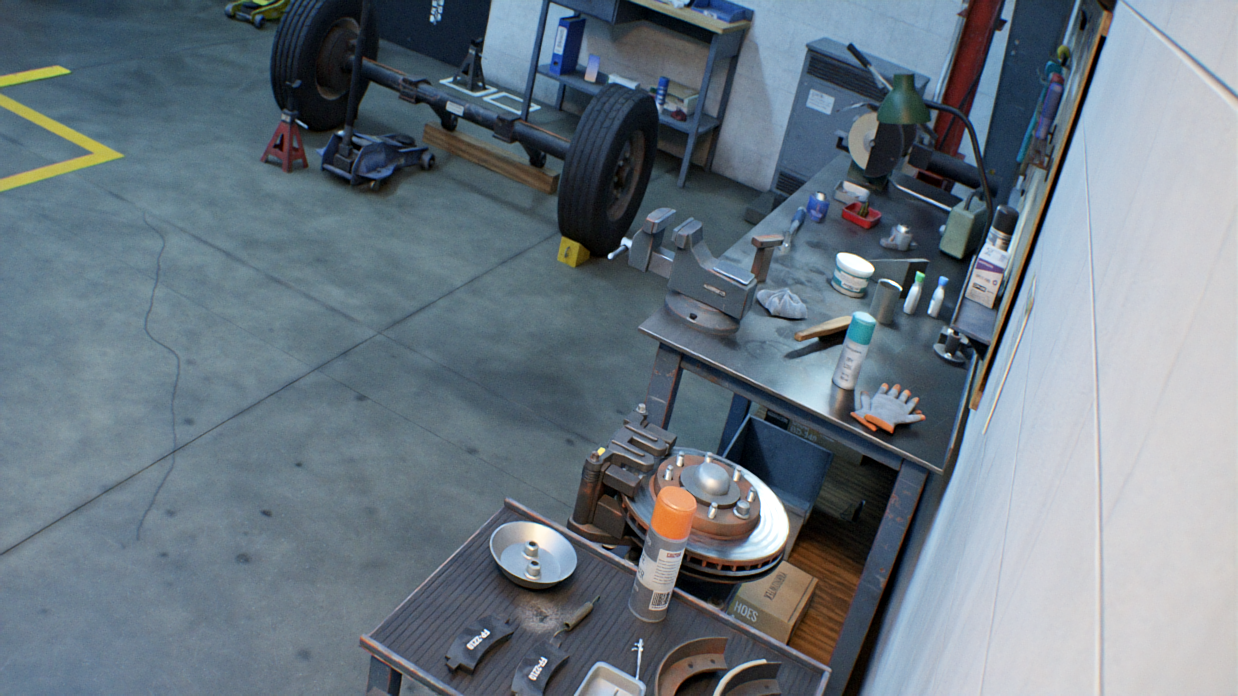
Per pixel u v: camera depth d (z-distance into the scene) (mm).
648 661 1687
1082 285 1024
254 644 2620
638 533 1941
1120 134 1116
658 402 2542
